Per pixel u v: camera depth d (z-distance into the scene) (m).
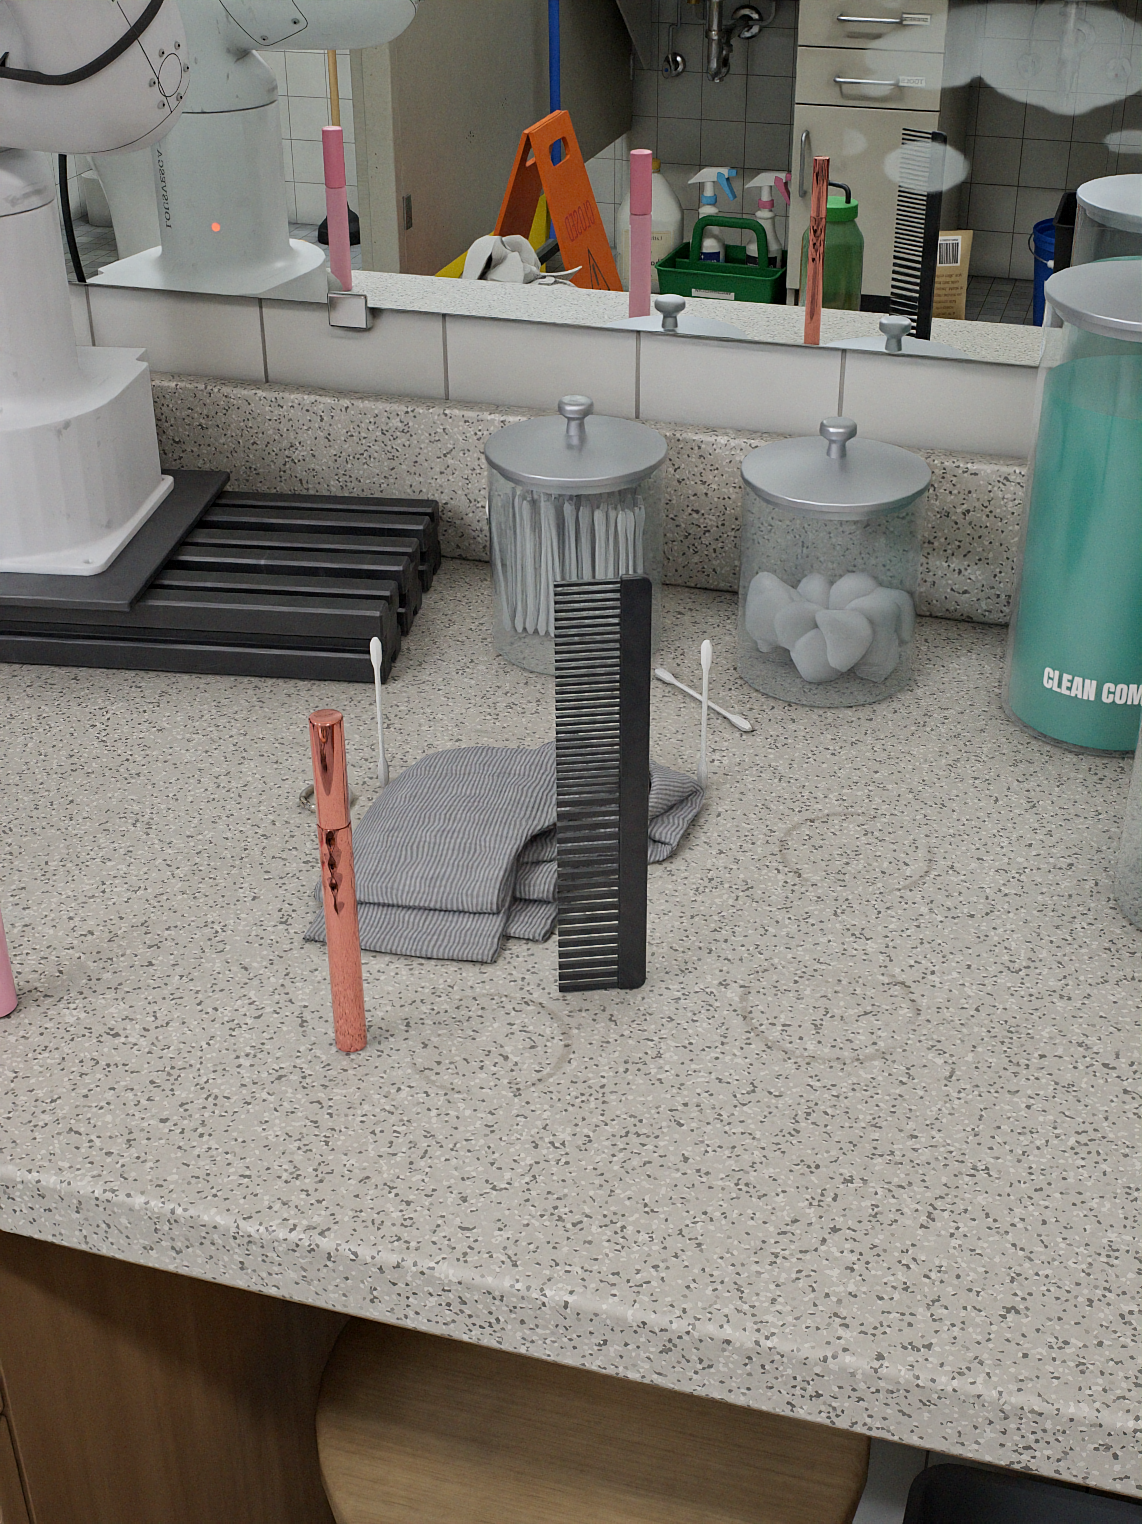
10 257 0.938
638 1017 0.736
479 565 1.104
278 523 1.060
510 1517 0.967
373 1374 1.049
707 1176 0.659
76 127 0.861
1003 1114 0.685
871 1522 1.416
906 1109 0.688
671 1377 0.613
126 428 1.013
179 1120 0.686
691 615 1.045
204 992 0.752
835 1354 0.589
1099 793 0.878
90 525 0.998
